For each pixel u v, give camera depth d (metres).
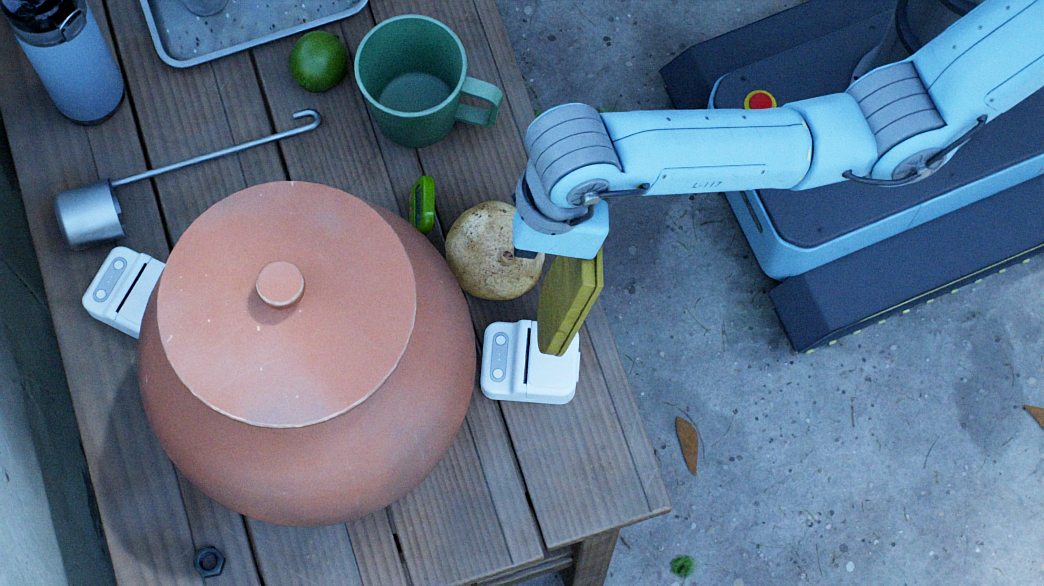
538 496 1.848
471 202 1.954
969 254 2.618
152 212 1.942
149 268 1.874
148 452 1.855
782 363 2.696
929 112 1.674
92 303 1.876
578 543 2.160
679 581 2.584
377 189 1.956
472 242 1.850
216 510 1.836
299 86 1.995
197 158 1.943
